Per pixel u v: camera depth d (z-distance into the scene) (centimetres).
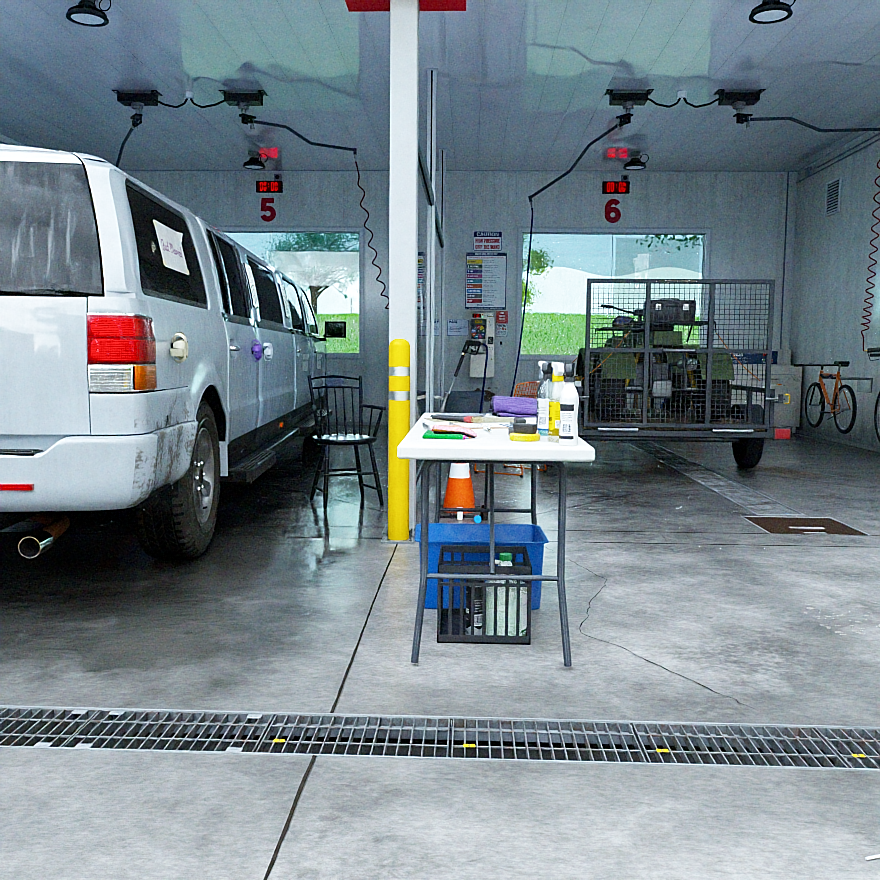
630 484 703.9
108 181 326.6
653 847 182.8
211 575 402.4
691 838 186.4
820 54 751.3
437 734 240.6
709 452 949.0
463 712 251.5
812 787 209.3
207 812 195.2
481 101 899.8
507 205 1240.6
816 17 670.0
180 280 401.9
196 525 416.9
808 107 909.8
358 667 286.4
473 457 266.9
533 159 1162.1
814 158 1140.9
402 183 481.6
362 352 1266.9
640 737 243.4
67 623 329.4
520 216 1241.3
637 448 984.5
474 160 1171.4
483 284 1250.4
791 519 557.6
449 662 291.8
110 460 314.0
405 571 413.3
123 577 397.3
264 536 489.3
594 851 181.1
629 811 197.4
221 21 689.4
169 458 359.4
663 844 184.0
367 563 428.4
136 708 252.2
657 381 759.0
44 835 185.2
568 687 271.0
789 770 218.0
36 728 240.7
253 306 585.2
